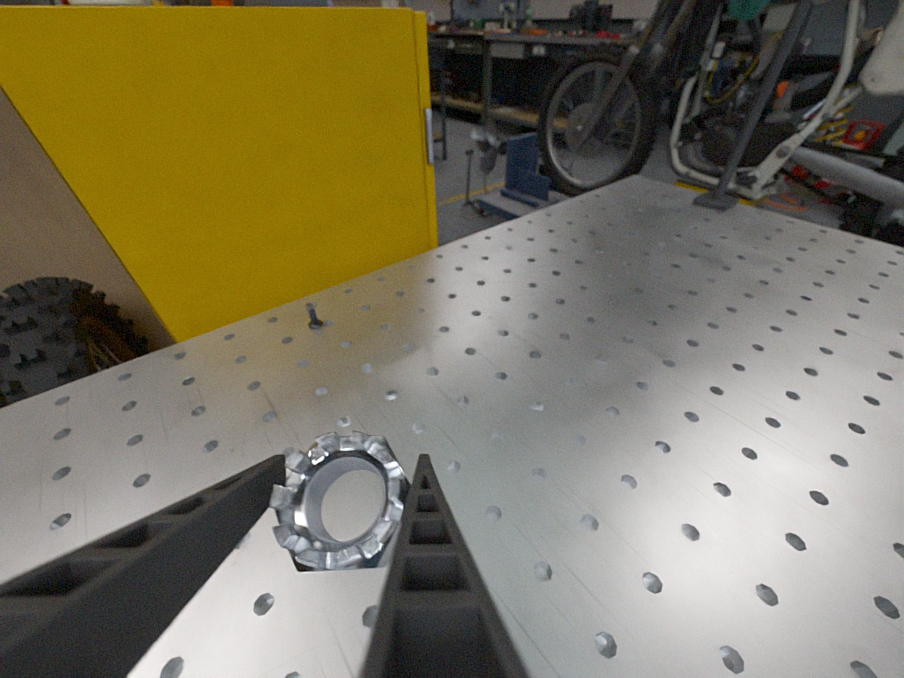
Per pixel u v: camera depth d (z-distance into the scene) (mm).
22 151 799
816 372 388
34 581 73
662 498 287
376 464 142
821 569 250
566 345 421
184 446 325
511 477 301
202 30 395
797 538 267
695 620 229
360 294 502
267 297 590
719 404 356
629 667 213
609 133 1772
